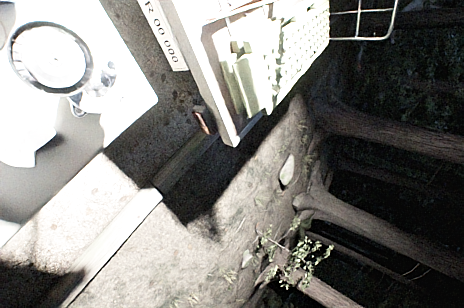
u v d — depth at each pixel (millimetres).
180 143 1286
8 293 679
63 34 130
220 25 495
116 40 226
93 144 251
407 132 2543
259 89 620
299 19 668
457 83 3492
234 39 529
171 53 520
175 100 1137
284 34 619
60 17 171
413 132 2495
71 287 826
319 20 821
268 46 570
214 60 528
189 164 1262
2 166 172
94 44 208
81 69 143
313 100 2920
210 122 682
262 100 654
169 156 1248
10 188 183
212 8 451
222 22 496
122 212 1059
